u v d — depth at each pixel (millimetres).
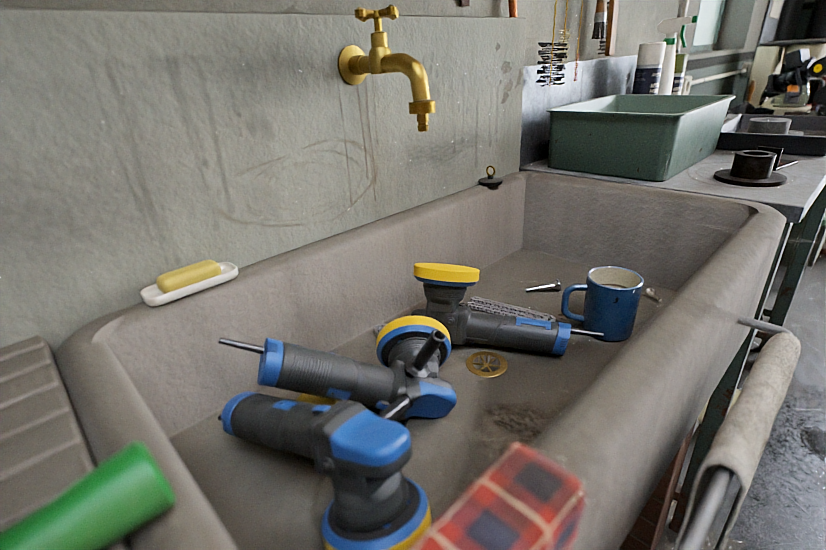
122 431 331
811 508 1138
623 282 707
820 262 2356
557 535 252
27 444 325
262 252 626
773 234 619
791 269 1485
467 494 264
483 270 942
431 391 526
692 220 758
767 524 1108
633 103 1174
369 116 688
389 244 732
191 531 256
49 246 456
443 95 785
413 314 692
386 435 386
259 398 491
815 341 1754
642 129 857
